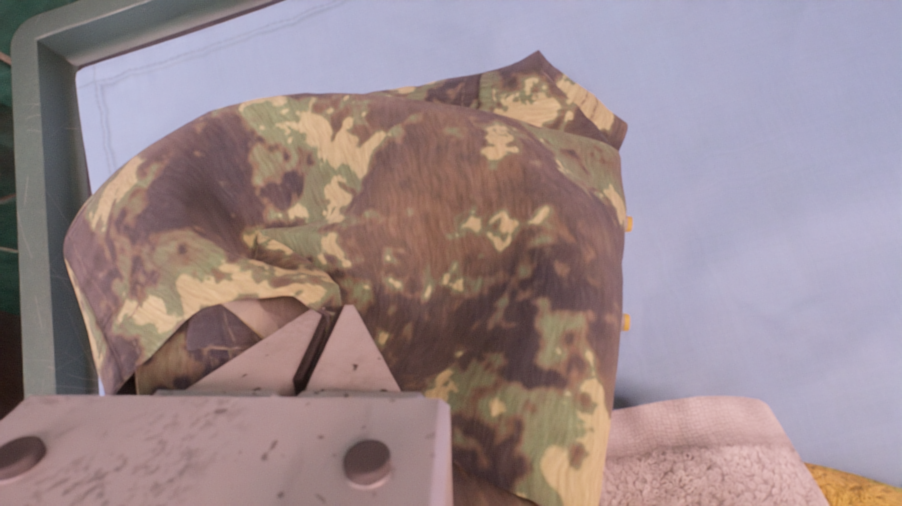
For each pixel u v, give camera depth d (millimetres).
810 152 162
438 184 138
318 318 124
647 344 156
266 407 72
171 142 148
